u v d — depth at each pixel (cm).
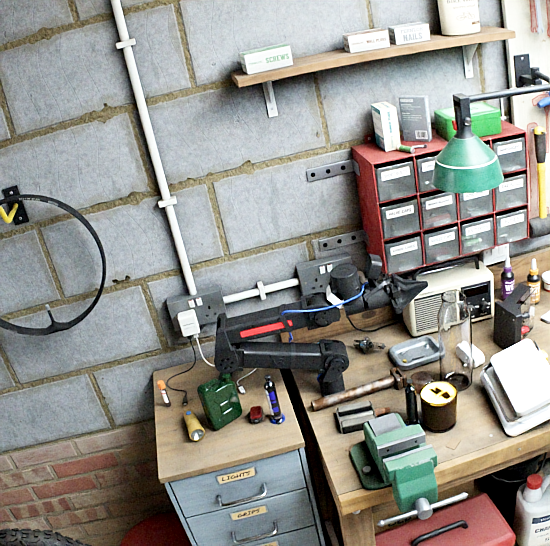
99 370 171.7
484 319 170.3
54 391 172.1
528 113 156.1
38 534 102.0
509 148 145.7
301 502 149.4
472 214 154.2
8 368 166.0
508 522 185.9
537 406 126.0
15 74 132.1
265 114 148.3
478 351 152.7
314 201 161.0
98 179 147.7
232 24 137.0
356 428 142.0
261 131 150.1
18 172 142.7
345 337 176.8
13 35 128.0
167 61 138.1
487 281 163.2
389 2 140.6
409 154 142.9
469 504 177.7
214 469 137.8
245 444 141.6
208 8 134.3
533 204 169.2
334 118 151.9
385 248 168.3
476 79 153.5
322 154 155.6
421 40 137.0
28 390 170.4
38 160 142.5
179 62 138.8
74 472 186.8
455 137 122.7
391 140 146.1
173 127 145.6
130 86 139.1
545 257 180.5
